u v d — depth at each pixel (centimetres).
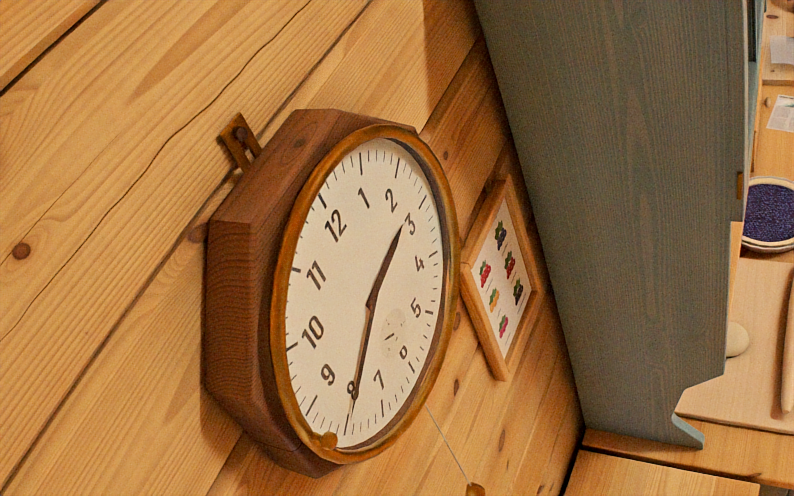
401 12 69.5
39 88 36.9
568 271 110.9
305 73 57.6
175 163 46.6
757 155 185.1
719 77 73.1
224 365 49.2
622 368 125.4
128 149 43.0
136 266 44.6
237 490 55.3
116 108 41.8
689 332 109.3
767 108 196.4
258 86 52.9
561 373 132.7
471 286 86.3
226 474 54.8
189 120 47.2
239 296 48.0
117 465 44.5
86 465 42.2
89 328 41.8
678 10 69.3
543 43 80.3
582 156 91.3
